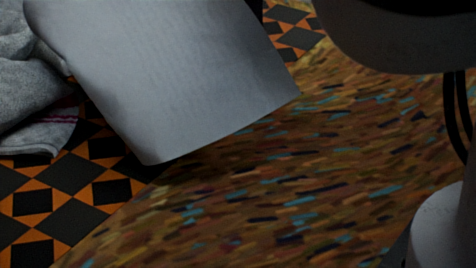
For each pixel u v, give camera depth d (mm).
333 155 667
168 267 559
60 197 622
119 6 652
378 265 507
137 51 626
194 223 597
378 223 595
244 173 647
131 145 619
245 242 579
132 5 653
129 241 581
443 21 253
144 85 615
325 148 675
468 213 388
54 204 615
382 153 669
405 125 703
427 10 245
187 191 629
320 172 648
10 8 828
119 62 618
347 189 629
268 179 641
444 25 255
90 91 611
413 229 423
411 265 414
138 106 611
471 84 760
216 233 588
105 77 609
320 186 633
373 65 282
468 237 391
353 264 560
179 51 633
